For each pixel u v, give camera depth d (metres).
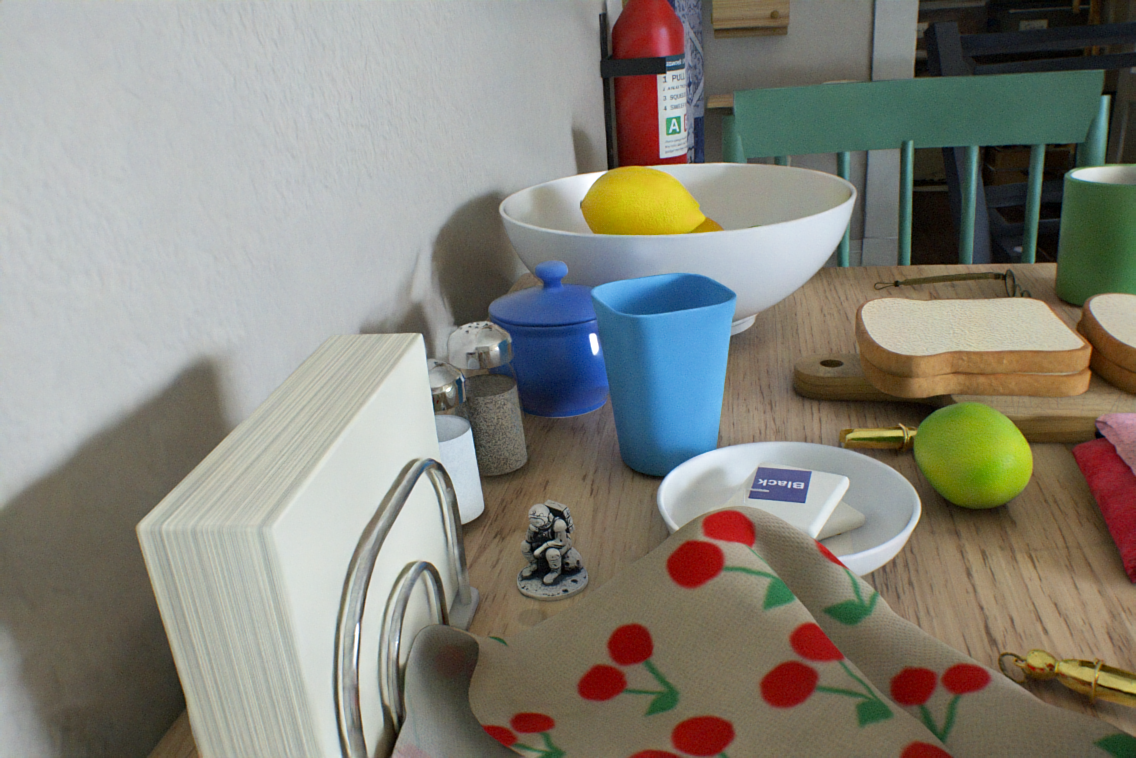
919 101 1.064
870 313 0.605
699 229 0.749
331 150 0.527
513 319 0.566
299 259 0.491
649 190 0.663
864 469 0.457
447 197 0.726
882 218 2.763
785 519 0.413
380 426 0.325
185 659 0.265
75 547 0.330
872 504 0.448
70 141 0.326
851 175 2.748
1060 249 0.720
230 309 0.426
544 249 0.648
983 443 0.441
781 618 0.346
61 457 0.323
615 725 0.333
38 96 0.312
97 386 0.340
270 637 0.258
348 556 0.294
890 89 1.062
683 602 0.364
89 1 0.335
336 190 0.534
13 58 0.301
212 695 0.269
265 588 0.251
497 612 0.413
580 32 1.272
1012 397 0.536
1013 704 0.310
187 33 0.393
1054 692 0.345
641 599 0.372
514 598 0.421
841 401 0.588
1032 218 1.081
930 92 1.058
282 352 0.473
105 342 0.344
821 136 1.085
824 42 2.618
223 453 0.286
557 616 0.389
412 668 0.348
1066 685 0.342
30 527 0.309
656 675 0.354
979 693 0.319
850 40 2.605
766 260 0.620
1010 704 0.311
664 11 1.396
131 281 0.359
